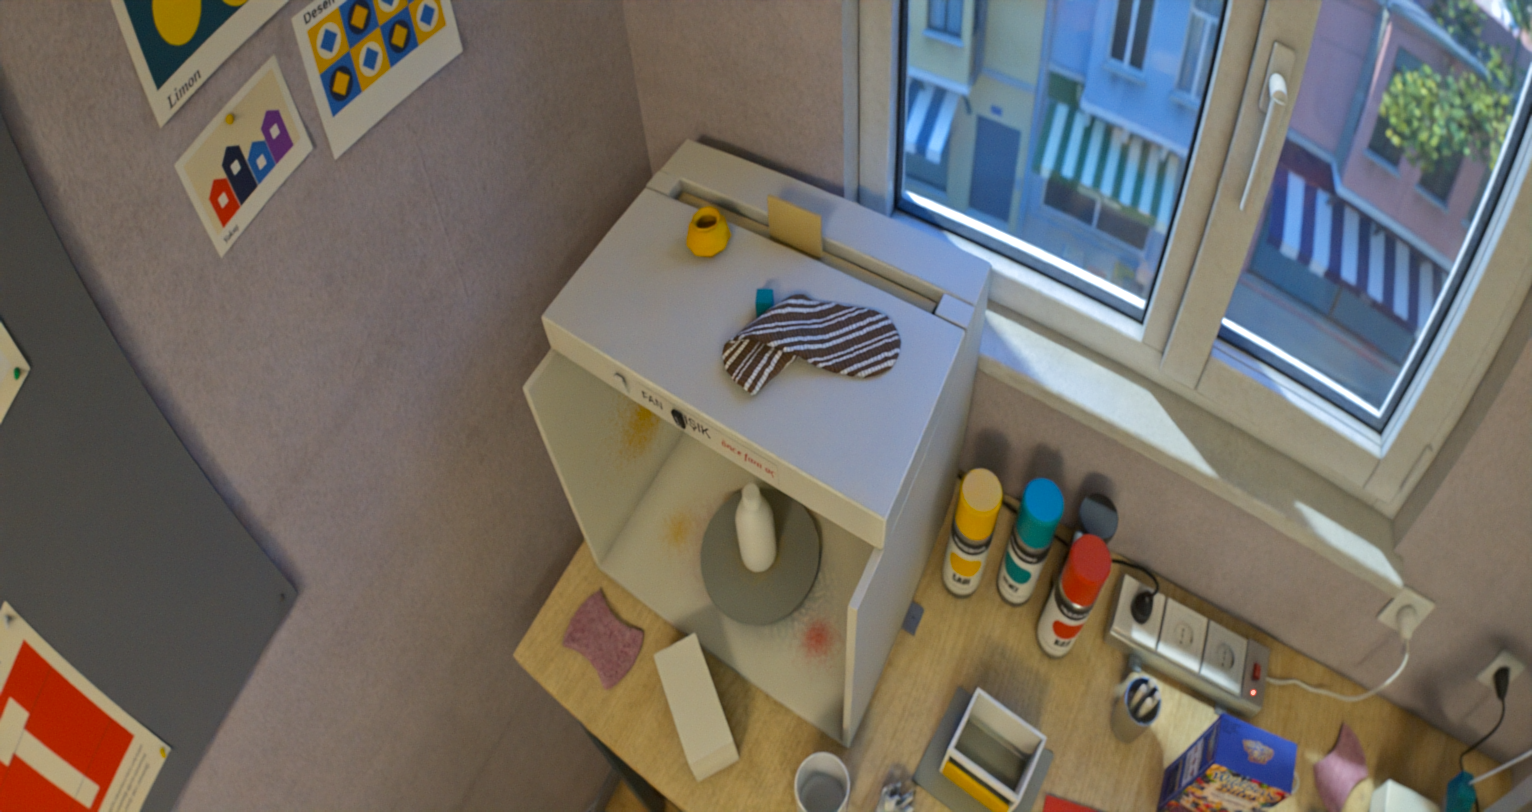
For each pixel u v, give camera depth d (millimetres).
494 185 929
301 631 786
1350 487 768
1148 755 901
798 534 1143
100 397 455
